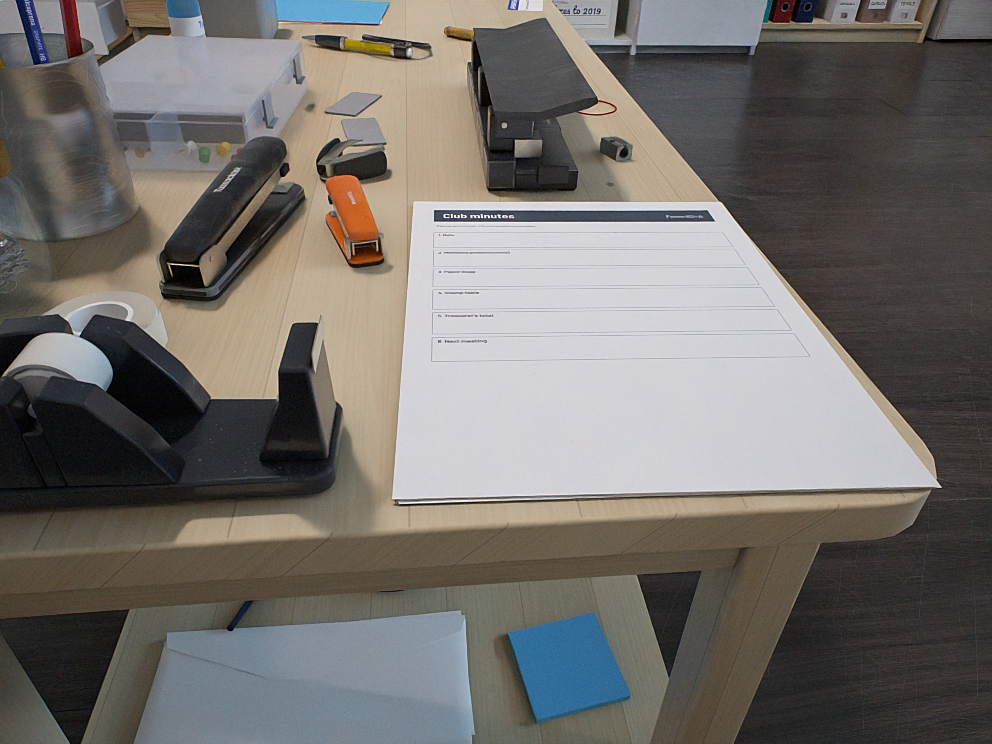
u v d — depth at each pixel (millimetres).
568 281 418
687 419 321
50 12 2386
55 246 437
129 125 567
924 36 3110
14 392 247
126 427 255
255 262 429
